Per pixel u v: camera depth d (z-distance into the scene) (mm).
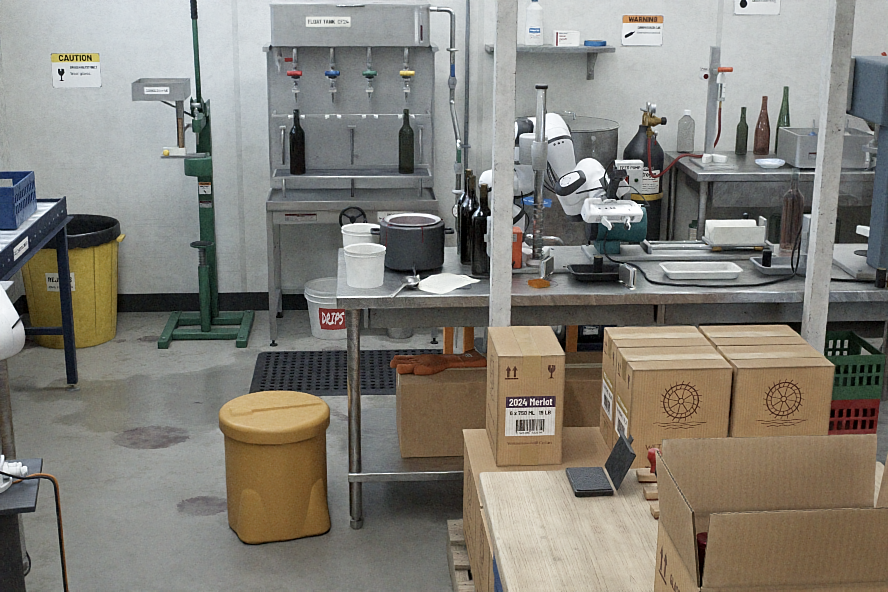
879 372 4143
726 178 5690
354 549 3852
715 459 1448
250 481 3840
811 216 3771
